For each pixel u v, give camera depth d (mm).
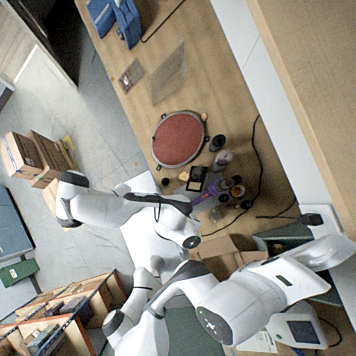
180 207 417
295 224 613
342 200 300
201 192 753
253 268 259
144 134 806
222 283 269
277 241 647
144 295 672
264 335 767
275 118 367
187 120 696
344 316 636
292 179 396
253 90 392
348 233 316
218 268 791
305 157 337
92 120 1829
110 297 2052
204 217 772
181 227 488
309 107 293
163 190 825
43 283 2885
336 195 306
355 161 284
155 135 762
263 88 362
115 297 2082
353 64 263
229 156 573
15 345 1739
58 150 1876
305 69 285
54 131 2082
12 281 2321
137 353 350
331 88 278
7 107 2340
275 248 653
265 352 786
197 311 261
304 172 355
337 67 270
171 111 736
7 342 1767
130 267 2035
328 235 227
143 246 1107
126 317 524
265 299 225
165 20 670
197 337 1177
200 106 687
